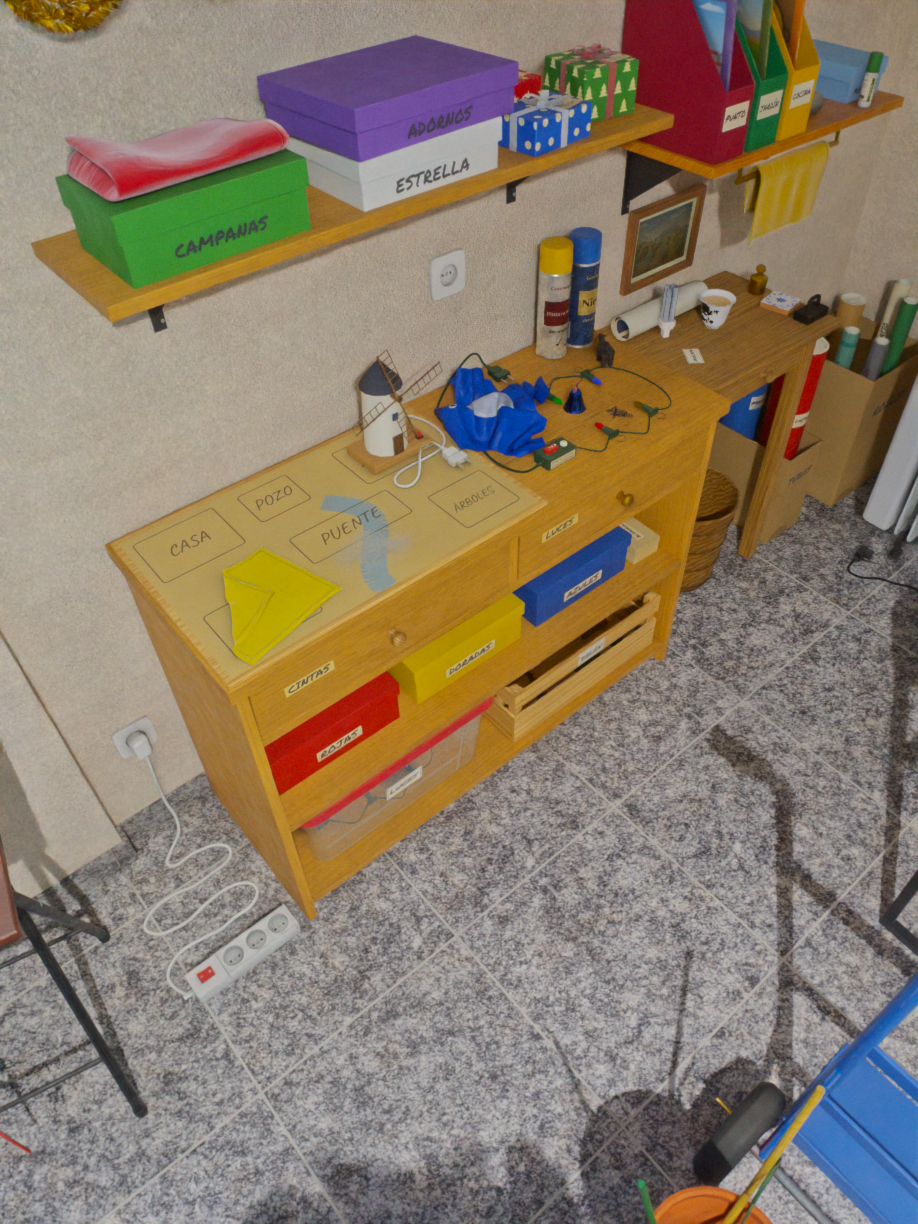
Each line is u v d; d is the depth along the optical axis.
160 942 1.791
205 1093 1.591
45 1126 1.555
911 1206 1.435
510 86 1.217
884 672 2.242
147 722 1.776
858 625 2.357
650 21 1.531
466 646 1.737
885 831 1.930
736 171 2.040
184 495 1.538
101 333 1.281
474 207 1.600
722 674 2.250
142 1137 1.541
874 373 2.415
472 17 1.382
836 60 1.798
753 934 1.777
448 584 1.470
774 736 2.113
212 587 1.378
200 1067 1.622
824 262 2.545
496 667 1.812
